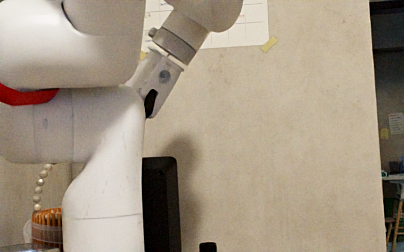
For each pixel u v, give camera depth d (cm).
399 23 763.5
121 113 64.0
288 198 123.8
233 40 127.0
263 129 125.3
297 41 125.0
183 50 92.7
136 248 64.8
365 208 121.3
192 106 127.8
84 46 55.9
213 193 126.2
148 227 83.7
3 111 58.1
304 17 125.1
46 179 117.3
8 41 54.0
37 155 62.8
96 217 62.5
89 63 56.8
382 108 790.8
